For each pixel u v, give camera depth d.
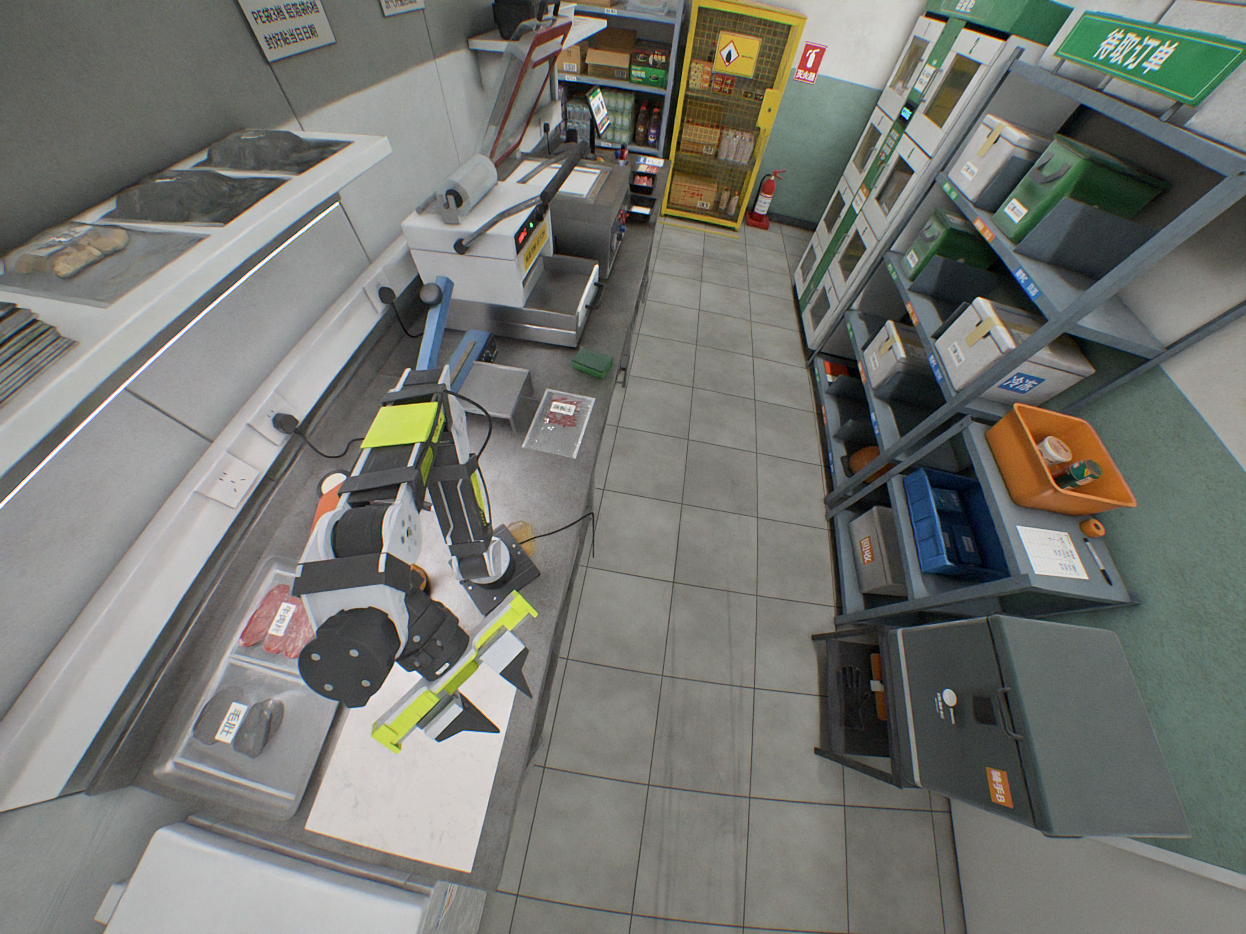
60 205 0.346
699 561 1.669
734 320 2.563
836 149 2.831
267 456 0.664
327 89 0.631
